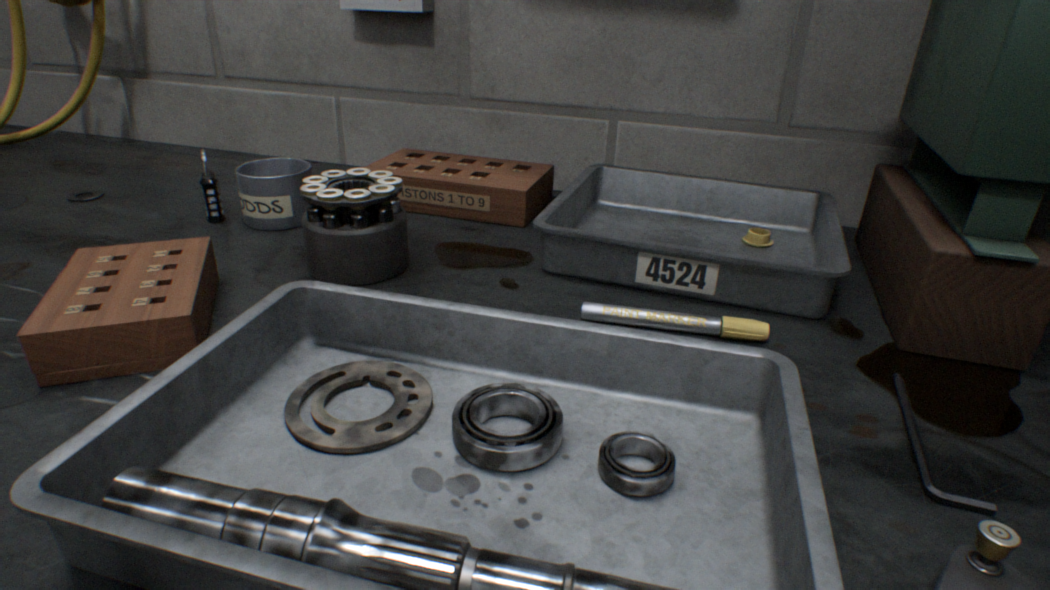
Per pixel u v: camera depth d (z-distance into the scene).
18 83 0.930
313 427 0.393
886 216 0.589
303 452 0.372
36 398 0.415
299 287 0.460
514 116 0.834
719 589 0.295
